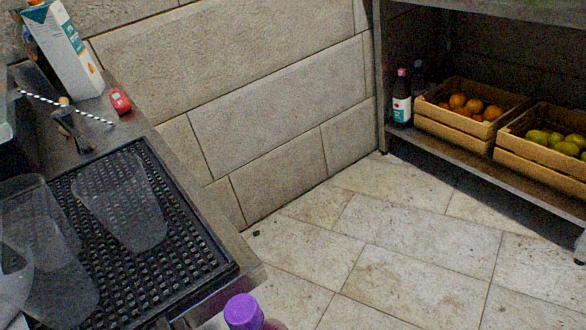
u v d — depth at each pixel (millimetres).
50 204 596
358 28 1584
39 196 619
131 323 395
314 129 1699
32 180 675
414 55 1859
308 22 1432
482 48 1767
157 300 406
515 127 1467
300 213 1750
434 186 1726
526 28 1559
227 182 1555
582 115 1378
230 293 425
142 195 565
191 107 1317
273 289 1453
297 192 1823
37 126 861
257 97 1454
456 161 1549
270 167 1652
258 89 1441
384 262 1455
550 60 1540
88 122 826
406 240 1518
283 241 1635
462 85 1756
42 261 487
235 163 1536
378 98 1771
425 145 1661
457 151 1583
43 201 595
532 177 1374
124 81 1156
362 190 1794
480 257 1395
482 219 1529
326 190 1841
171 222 508
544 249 1372
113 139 741
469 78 1907
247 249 452
